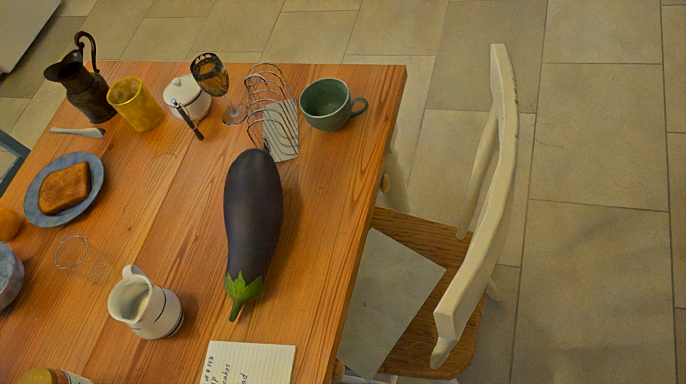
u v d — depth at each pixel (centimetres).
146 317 80.5
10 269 103.5
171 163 109.3
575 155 172.1
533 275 155.1
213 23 258.2
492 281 143.3
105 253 101.2
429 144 188.8
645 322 141.1
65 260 102.8
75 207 108.9
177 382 83.8
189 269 94.5
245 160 90.7
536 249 159.0
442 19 220.2
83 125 122.8
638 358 137.1
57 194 109.3
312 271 88.2
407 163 186.9
